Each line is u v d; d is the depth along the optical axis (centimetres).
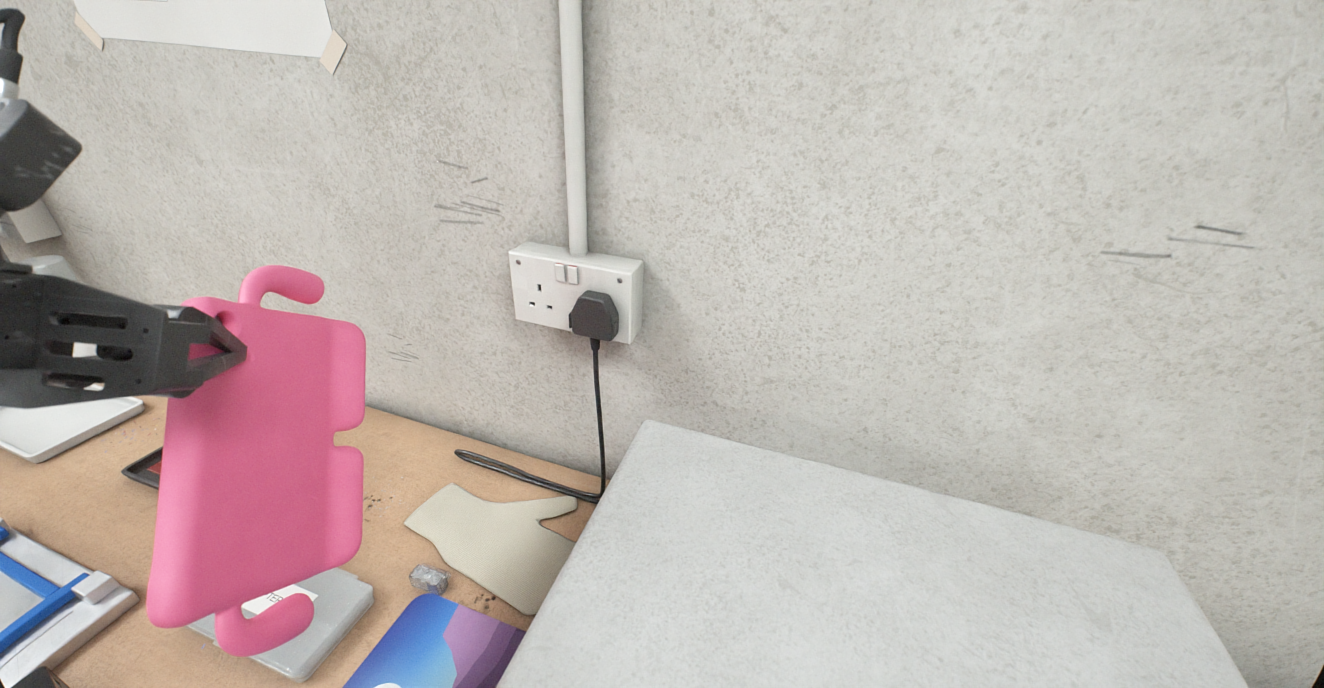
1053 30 34.3
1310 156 33.1
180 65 61.4
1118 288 40.2
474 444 75.4
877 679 28.0
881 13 36.8
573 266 51.6
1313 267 35.7
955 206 41.2
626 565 33.5
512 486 68.6
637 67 44.2
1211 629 31.6
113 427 75.1
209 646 49.2
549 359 64.7
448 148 54.5
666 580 32.7
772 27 39.4
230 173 67.7
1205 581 49.8
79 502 63.2
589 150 49.4
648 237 51.8
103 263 89.5
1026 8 34.2
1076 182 37.8
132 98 66.9
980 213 40.9
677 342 56.9
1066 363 44.2
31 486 65.0
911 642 29.9
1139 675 28.9
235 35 56.5
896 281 45.7
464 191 56.5
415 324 70.0
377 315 71.8
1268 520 45.1
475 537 60.2
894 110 39.4
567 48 43.3
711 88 43.0
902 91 38.7
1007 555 35.5
